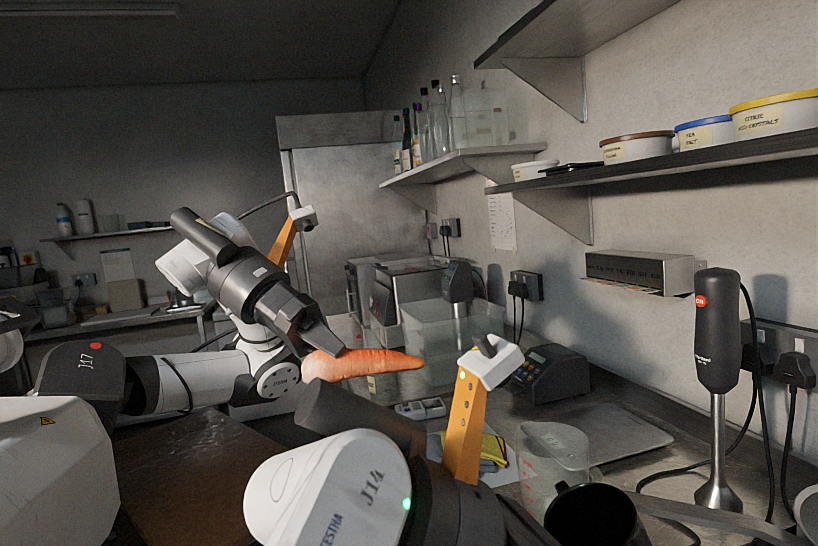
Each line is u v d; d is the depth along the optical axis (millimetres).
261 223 3761
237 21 2564
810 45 647
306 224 666
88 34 2512
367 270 2093
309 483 238
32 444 431
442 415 1129
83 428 492
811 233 681
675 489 768
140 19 2294
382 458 264
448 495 299
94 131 3377
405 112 2099
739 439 765
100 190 3428
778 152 469
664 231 956
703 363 668
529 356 1209
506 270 1710
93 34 2519
